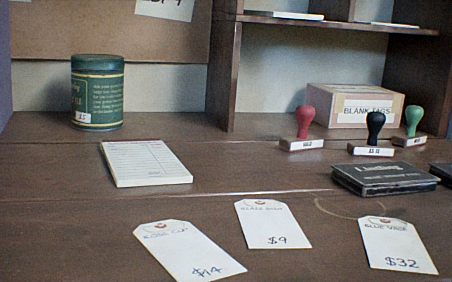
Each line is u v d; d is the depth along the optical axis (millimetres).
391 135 840
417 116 760
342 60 976
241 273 367
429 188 568
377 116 682
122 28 826
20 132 699
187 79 900
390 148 697
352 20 780
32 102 835
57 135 698
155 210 469
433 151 756
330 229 454
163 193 514
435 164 625
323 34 948
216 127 810
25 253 370
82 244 392
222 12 797
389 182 544
